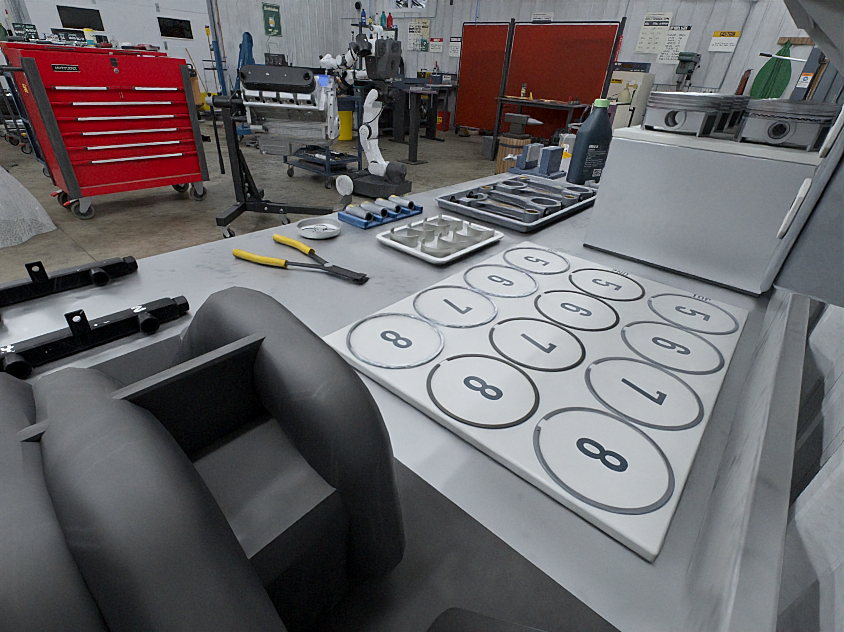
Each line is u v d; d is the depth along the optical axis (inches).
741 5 234.04
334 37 425.11
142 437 5.62
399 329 18.99
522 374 16.69
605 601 10.06
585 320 20.71
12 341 17.32
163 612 4.71
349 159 178.26
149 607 4.69
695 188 25.31
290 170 191.45
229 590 5.15
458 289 22.80
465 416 14.48
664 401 15.79
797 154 21.90
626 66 259.33
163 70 128.43
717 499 11.44
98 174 127.03
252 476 7.43
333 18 416.85
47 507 5.07
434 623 8.97
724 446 14.64
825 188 7.56
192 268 24.13
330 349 8.19
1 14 256.91
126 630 4.72
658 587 10.41
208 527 5.32
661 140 25.58
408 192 171.01
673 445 13.89
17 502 4.96
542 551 11.02
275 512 7.01
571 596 9.96
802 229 7.97
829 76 70.29
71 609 4.64
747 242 24.58
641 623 9.70
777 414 10.89
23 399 6.33
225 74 362.77
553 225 35.11
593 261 28.72
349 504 7.72
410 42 378.40
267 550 6.67
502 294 22.34
